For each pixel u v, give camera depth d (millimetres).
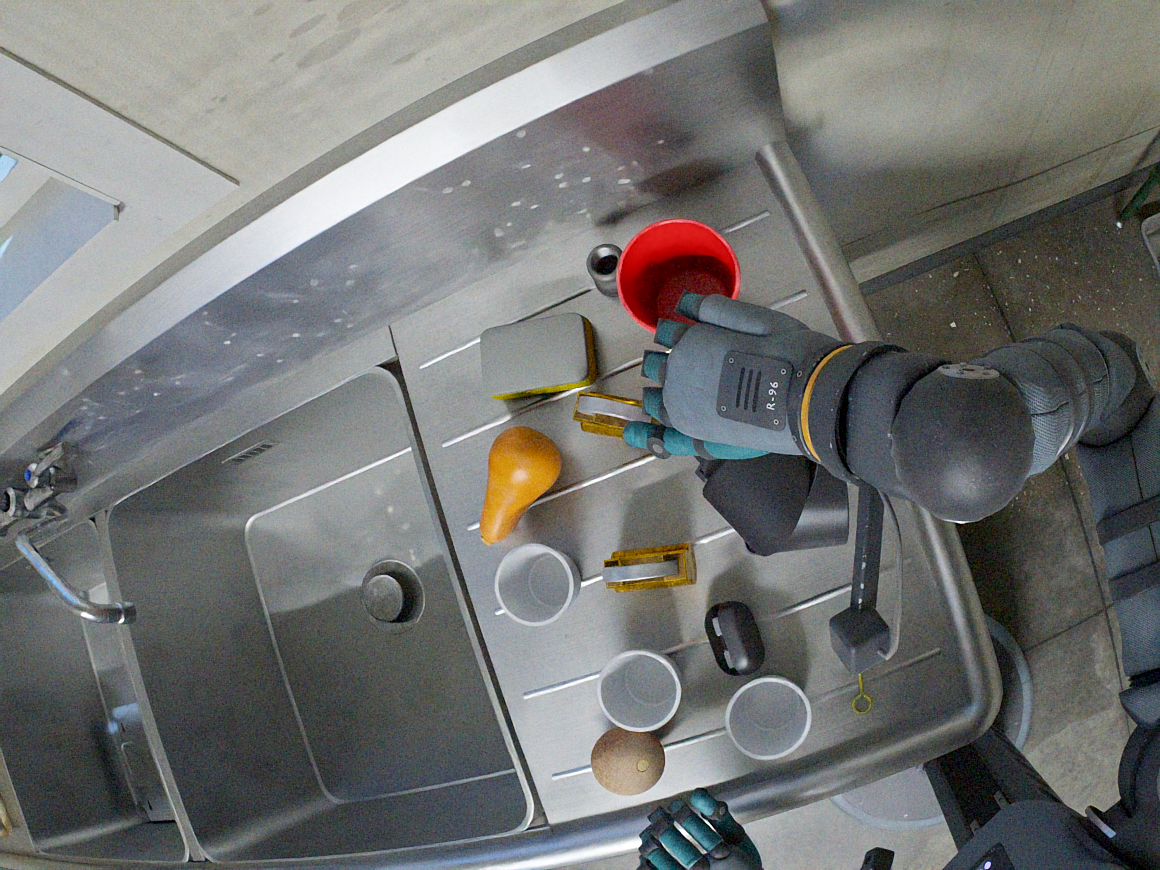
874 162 946
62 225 559
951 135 921
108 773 1261
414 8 480
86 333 677
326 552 1202
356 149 592
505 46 552
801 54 666
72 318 665
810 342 365
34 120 407
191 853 857
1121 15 663
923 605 642
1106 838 322
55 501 884
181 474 949
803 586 680
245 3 414
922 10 626
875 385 309
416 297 811
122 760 1310
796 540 607
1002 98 843
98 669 1355
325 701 1170
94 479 956
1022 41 708
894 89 770
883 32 654
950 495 267
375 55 513
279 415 882
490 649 765
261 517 1252
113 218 532
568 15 537
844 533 598
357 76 528
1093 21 675
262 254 636
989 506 266
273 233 625
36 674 1203
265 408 889
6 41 333
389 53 516
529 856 700
